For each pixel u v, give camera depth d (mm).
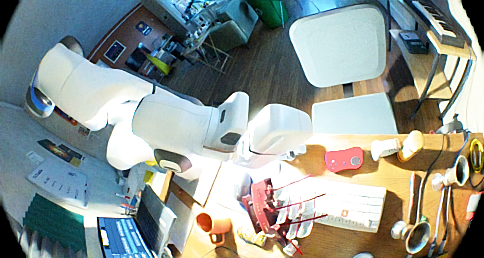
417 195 171
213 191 563
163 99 220
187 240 507
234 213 469
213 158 244
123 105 415
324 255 256
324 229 297
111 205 742
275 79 1727
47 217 155
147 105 205
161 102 214
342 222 261
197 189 597
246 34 2265
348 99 676
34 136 526
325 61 551
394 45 932
